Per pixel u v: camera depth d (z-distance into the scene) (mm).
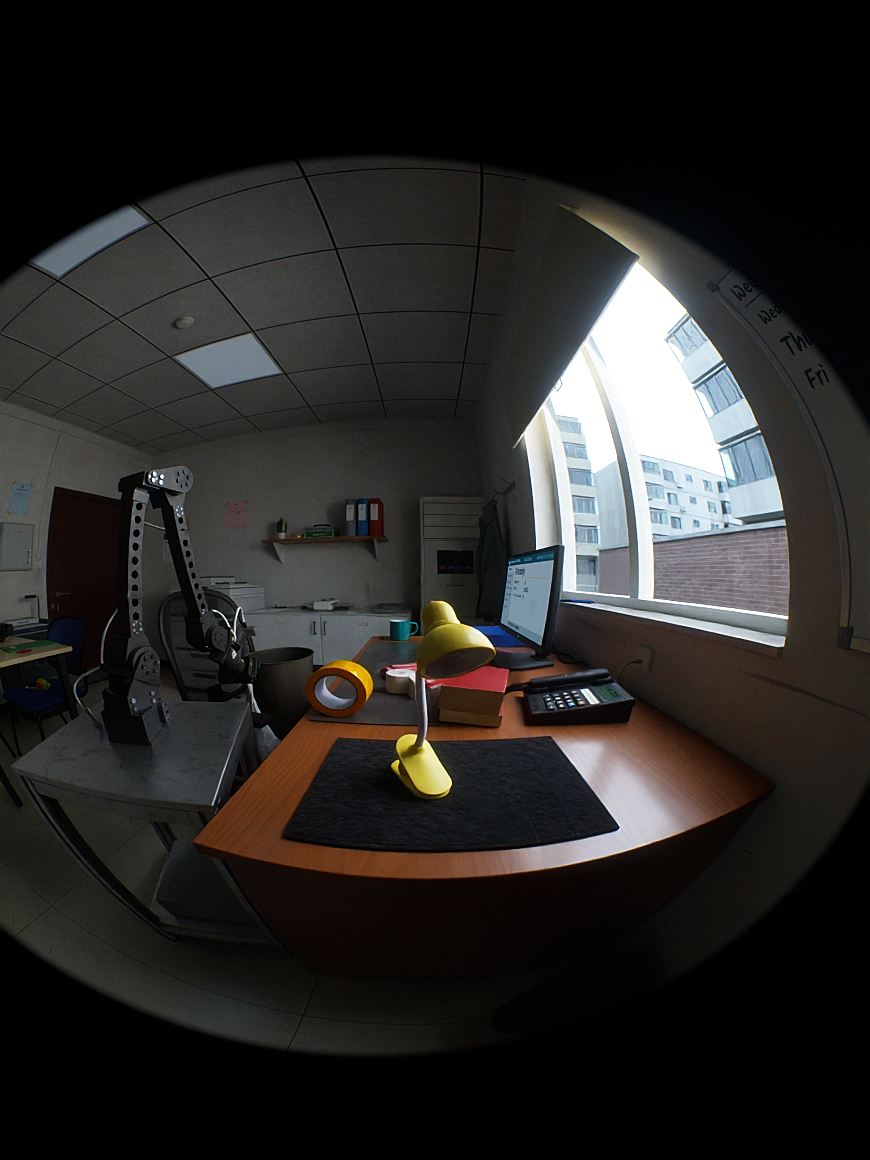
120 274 420
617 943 221
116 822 838
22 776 265
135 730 448
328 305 1140
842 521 94
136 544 506
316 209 320
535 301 662
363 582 3009
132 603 516
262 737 896
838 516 100
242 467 3031
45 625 1743
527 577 998
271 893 253
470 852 250
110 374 1346
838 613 125
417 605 2976
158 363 1422
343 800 354
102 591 2699
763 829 133
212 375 1764
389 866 236
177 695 2511
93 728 472
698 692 435
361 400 2430
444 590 2588
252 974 273
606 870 205
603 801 295
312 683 635
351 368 1896
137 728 449
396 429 2832
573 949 229
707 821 178
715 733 357
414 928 241
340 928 254
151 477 474
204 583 2586
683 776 289
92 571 2544
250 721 711
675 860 193
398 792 373
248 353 1563
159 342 1185
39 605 1920
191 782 372
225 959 313
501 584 1974
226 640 761
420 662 309
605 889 208
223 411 2395
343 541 2922
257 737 895
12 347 483
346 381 2091
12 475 1405
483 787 372
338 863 240
